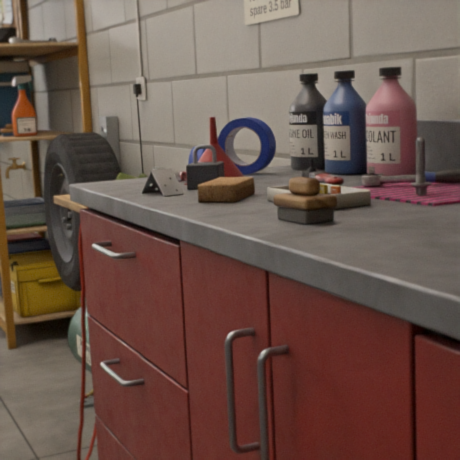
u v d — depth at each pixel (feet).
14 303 13.194
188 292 4.182
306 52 6.947
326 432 3.088
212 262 3.871
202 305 4.035
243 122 5.907
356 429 2.899
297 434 3.296
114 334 5.479
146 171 10.792
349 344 2.881
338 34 6.495
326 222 3.655
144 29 10.312
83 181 10.718
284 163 7.488
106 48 11.744
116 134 11.608
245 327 3.623
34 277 12.808
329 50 6.632
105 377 5.741
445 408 2.446
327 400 3.057
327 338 3.010
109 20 11.491
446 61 5.414
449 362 2.407
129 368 5.217
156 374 4.761
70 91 13.695
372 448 2.820
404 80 5.822
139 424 5.154
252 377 3.614
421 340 2.515
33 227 12.774
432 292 2.366
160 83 10.018
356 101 5.504
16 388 10.896
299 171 6.001
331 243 3.154
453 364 2.392
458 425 2.401
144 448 5.114
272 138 5.932
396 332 2.625
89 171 10.807
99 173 10.853
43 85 15.281
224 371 3.880
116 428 5.629
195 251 4.042
